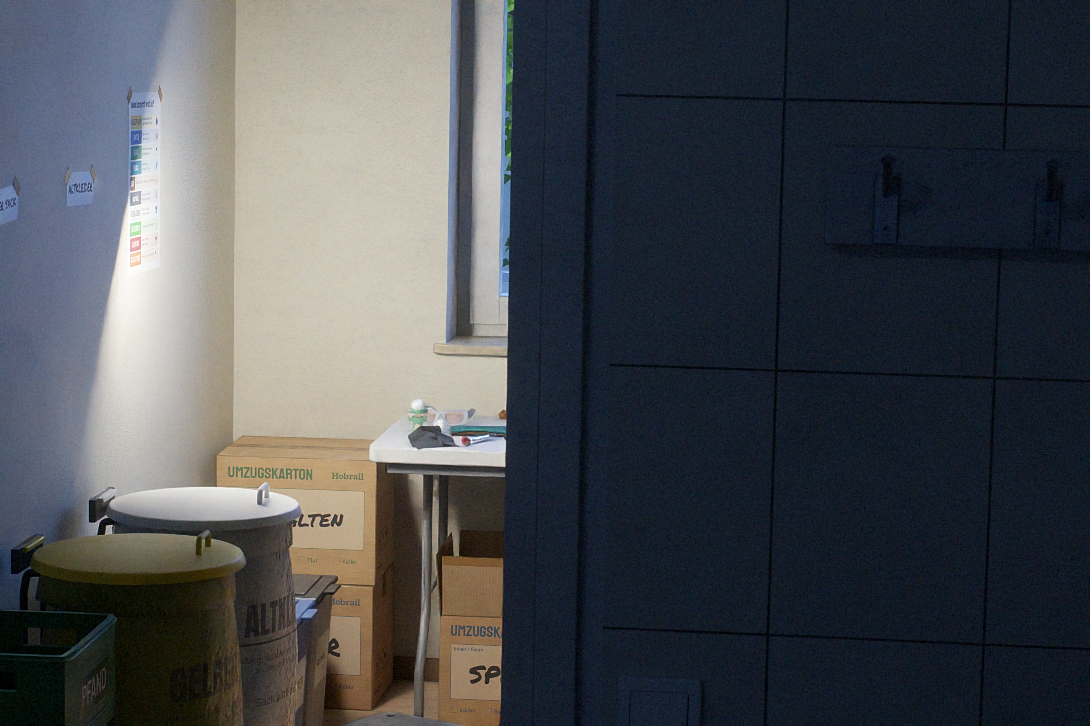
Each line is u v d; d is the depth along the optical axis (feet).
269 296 24.702
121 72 20.665
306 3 24.339
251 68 24.464
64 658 15.915
